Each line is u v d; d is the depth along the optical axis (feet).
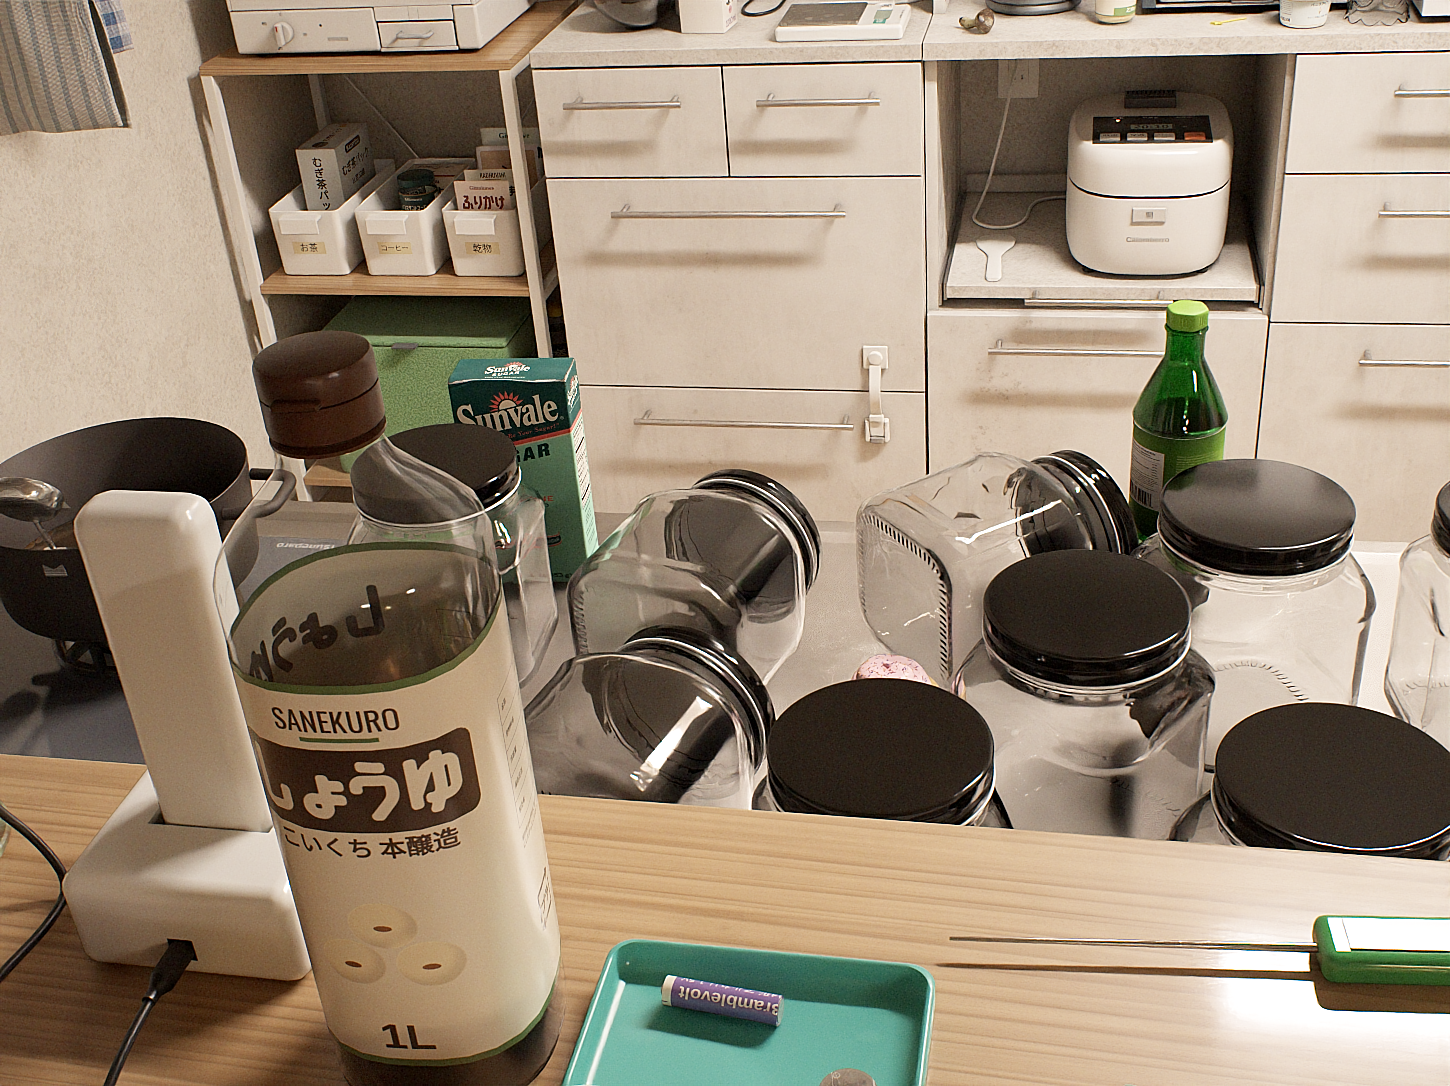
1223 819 2.614
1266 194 8.400
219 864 2.047
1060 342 8.600
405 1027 1.797
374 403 1.549
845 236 8.538
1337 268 8.120
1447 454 8.493
